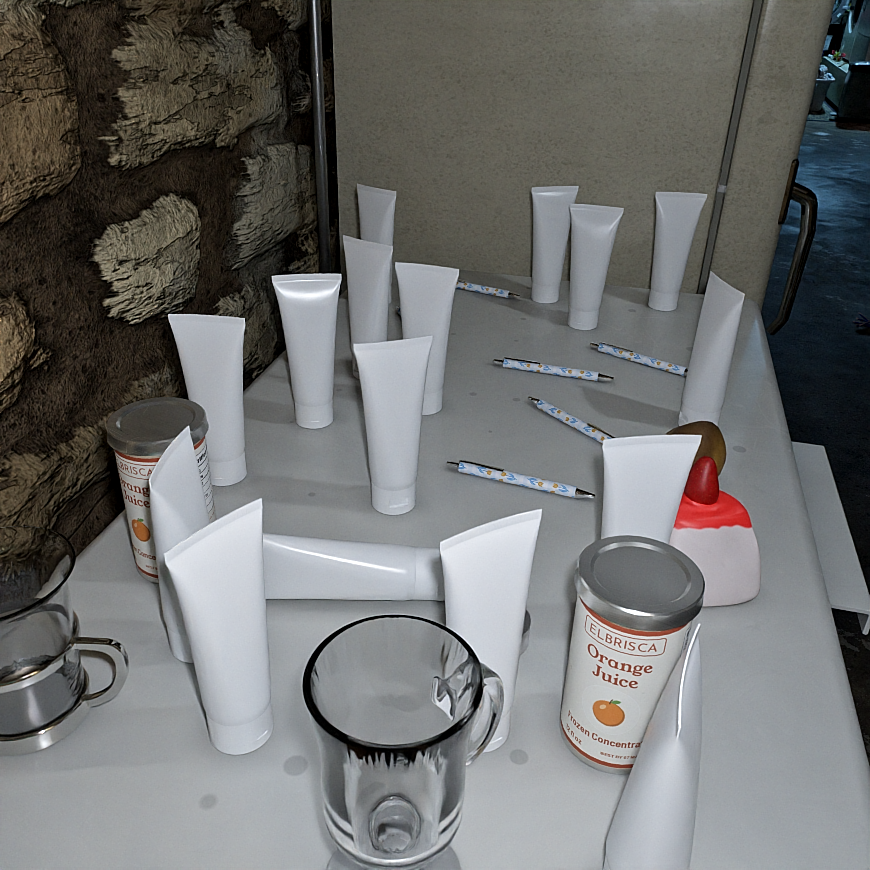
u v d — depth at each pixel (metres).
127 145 0.908
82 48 0.844
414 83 1.261
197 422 0.591
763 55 1.131
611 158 1.242
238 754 0.498
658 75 1.174
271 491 0.741
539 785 0.484
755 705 0.540
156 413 0.605
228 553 0.446
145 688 0.542
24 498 0.818
